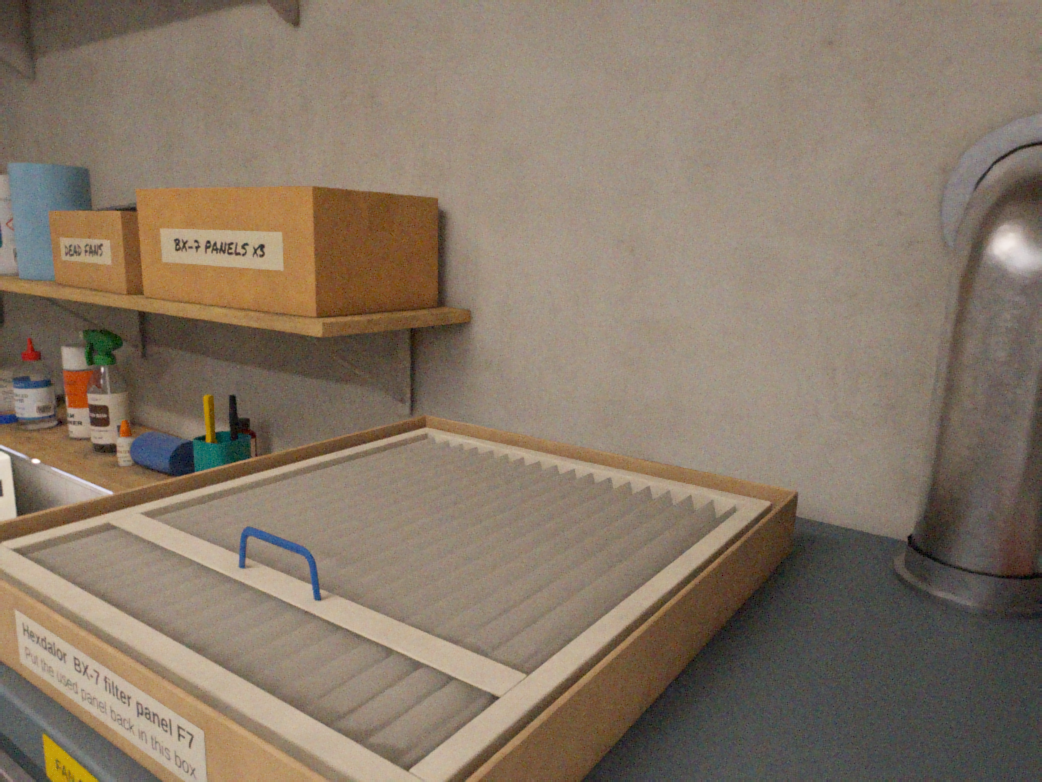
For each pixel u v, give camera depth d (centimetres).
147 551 58.4
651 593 51.4
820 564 69.2
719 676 50.8
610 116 89.3
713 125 82.3
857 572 67.7
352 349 121.7
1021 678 51.8
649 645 45.6
